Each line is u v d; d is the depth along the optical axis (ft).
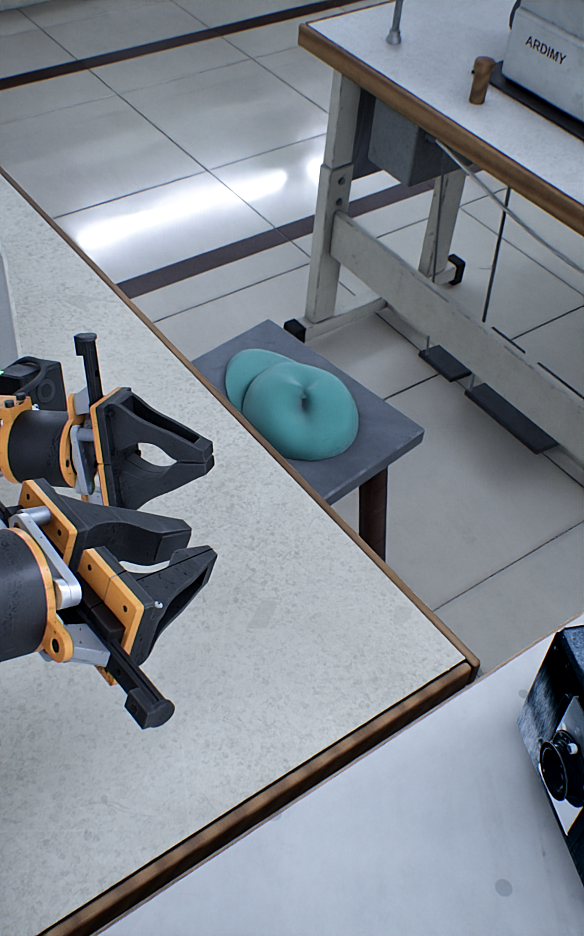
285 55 11.386
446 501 7.043
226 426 3.899
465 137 5.535
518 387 6.400
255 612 3.327
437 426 7.542
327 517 3.623
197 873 2.747
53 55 11.015
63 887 2.700
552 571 6.688
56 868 2.732
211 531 3.545
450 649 3.281
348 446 5.243
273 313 8.313
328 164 6.988
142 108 10.393
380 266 7.053
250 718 3.067
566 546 6.840
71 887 2.701
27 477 2.480
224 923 2.665
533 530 6.917
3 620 1.389
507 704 3.159
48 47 11.128
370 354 8.045
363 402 5.490
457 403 7.726
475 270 8.894
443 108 5.696
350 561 3.496
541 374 6.201
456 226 9.335
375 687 3.168
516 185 5.374
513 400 6.486
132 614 1.442
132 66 10.975
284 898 2.718
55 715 3.033
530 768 3.019
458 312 6.580
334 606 3.364
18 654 1.452
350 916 2.698
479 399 7.301
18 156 9.634
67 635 1.423
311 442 5.124
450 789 2.957
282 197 9.471
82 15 11.701
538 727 2.961
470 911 2.728
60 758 2.942
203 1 12.169
